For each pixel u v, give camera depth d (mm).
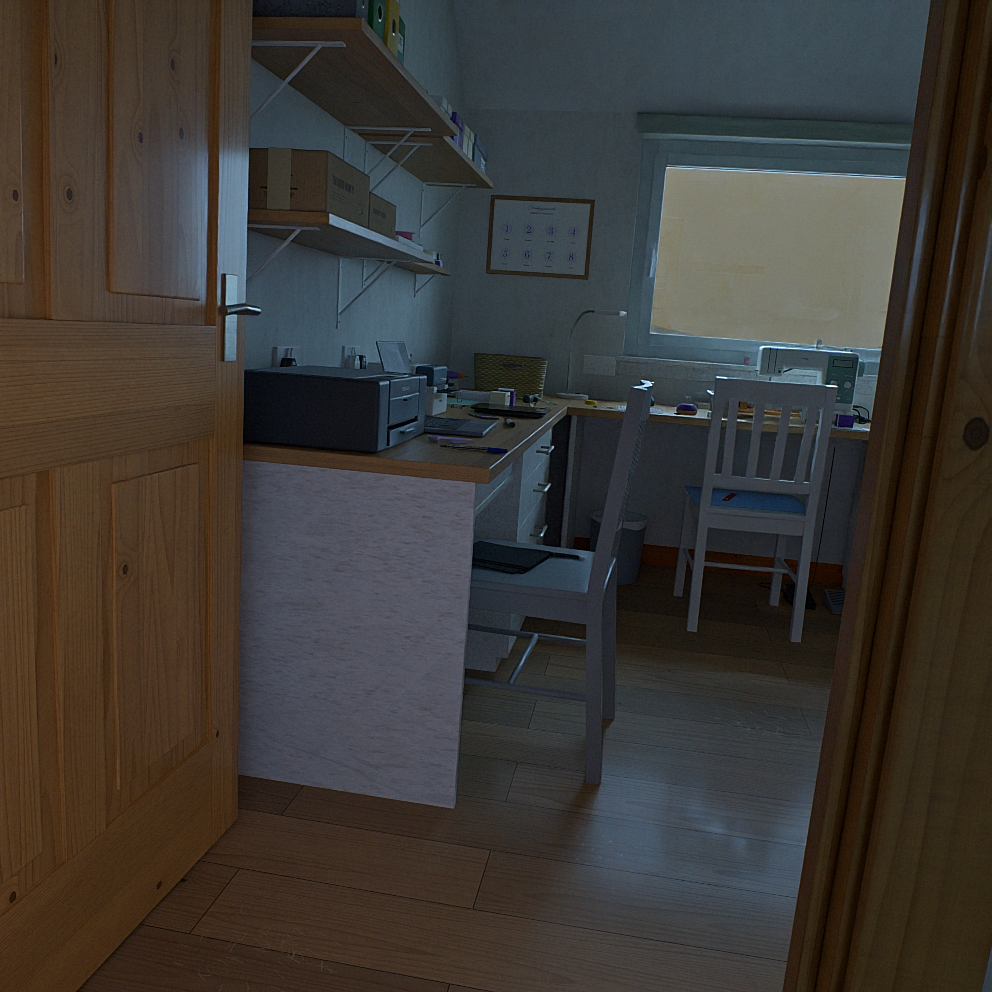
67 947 1251
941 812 459
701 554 3135
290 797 1875
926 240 452
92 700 1254
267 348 2105
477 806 1894
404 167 3044
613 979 1402
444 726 1847
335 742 1897
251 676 1903
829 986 506
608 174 3854
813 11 3296
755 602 3592
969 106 420
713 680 2713
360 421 1769
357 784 1906
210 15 1377
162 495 1386
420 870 1654
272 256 1824
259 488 1824
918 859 465
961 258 428
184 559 1472
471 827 1811
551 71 3688
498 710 2387
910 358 464
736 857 1768
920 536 454
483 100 3860
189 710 1540
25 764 1133
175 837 1527
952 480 429
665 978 1412
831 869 520
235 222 1508
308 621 1858
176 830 1528
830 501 3937
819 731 2394
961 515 431
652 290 3995
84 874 1275
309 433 1792
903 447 473
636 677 2694
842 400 3512
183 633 1493
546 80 3728
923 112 454
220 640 1617
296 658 1877
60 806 1217
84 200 1124
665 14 3402
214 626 1589
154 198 1279
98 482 1216
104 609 1276
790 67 3499
